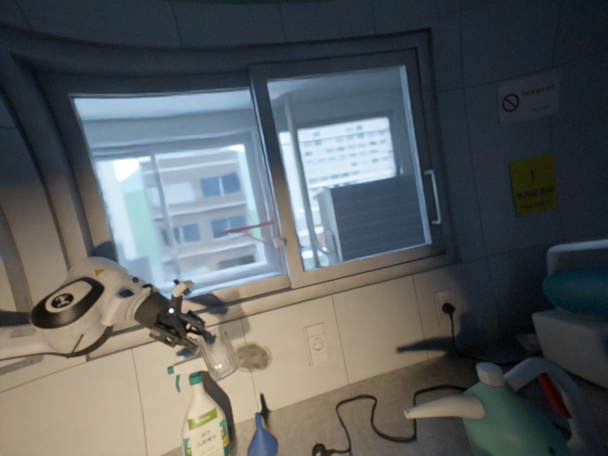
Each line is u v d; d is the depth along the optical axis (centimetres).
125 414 89.1
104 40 86.6
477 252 114.9
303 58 100.7
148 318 68.8
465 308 114.1
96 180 92.6
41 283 84.1
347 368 104.0
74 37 85.3
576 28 119.4
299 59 100.9
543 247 120.9
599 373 91.4
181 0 90.5
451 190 112.0
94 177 92.3
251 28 94.9
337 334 103.0
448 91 110.8
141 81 94.7
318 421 89.4
